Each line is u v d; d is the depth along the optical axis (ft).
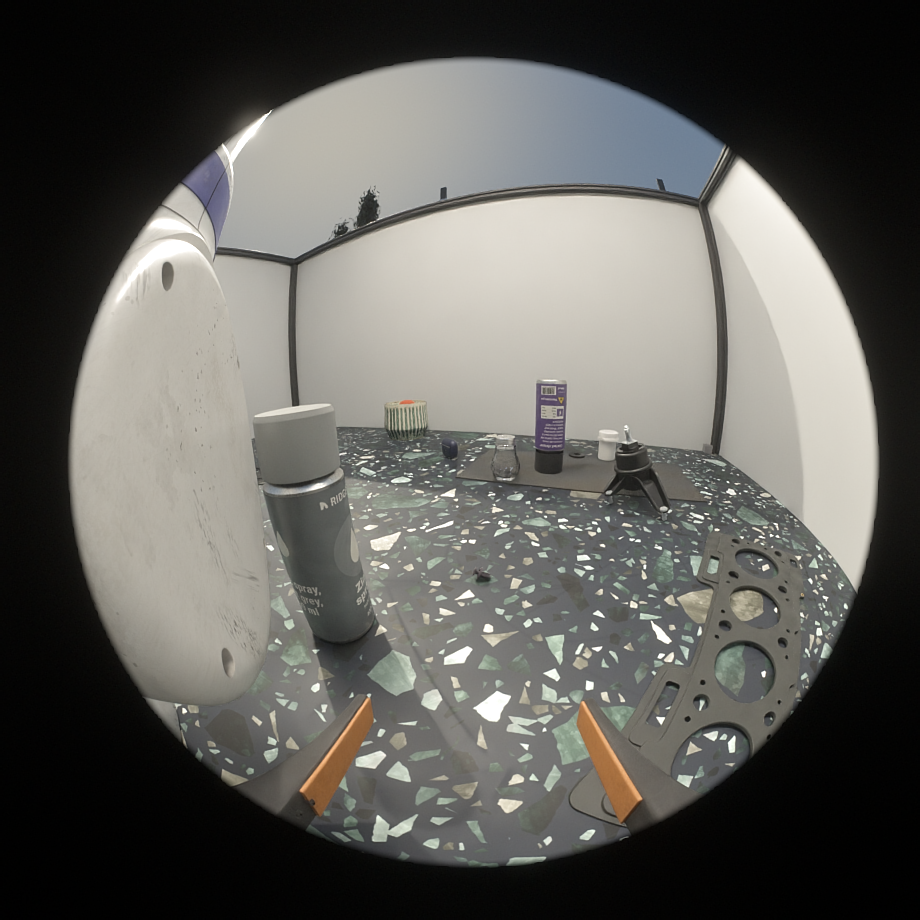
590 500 1.679
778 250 0.872
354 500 1.734
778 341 1.289
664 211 2.049
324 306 3.915
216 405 0.265
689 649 0.606
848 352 0.479
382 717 0.506
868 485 0.392
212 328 0.236
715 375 2.448
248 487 0.383
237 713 0.387
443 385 3.611
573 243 2.592
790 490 1.239
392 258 3.338
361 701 0.238
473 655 0.714
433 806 0.288
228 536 0.252
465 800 0.307
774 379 1.437
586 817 0.223
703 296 2.241
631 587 0.930
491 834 0.215
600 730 0.186
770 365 1.470
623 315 2.666
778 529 1.069
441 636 0.783
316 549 0.622
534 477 2.056
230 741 0.289
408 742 0.447
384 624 0.819
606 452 2.369
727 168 0.852
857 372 0.429
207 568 0.177
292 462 0.561
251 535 0.346
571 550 1.203
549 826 0.220
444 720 0.513
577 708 0.520
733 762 0.179
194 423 0.198
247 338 3.473
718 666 0.506
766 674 0.383
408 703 0.554
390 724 0.489
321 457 0.607
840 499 0.665
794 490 1.189
